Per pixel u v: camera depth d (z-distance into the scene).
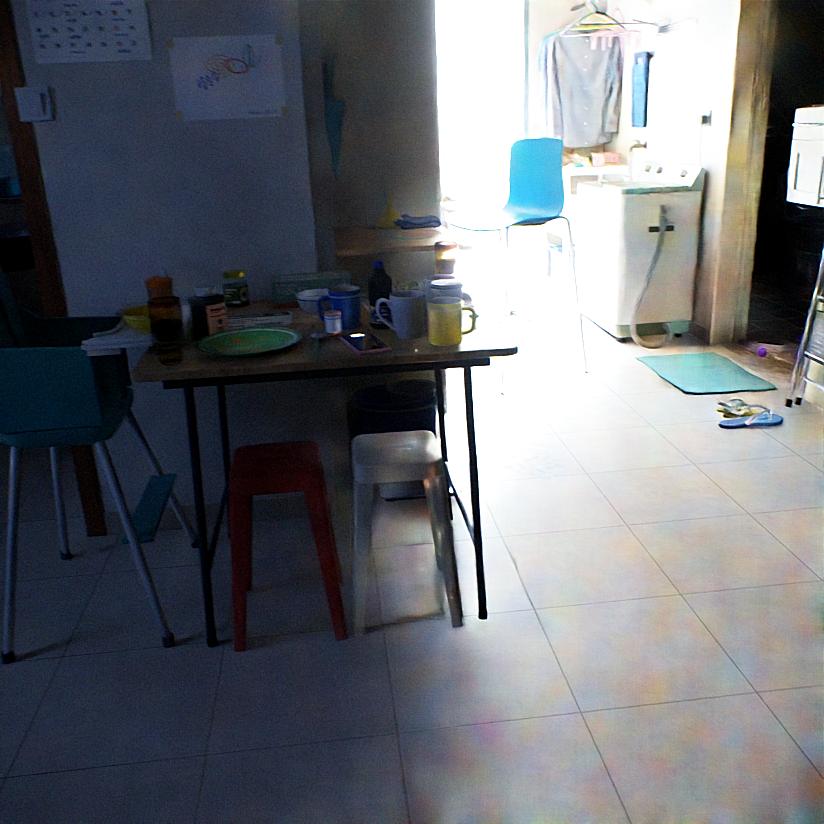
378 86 2.899
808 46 5.792
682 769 1.614
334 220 3.035
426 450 2.034
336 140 2.339
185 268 2.397
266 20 2.206
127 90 2.224
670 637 2.016
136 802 1.591
